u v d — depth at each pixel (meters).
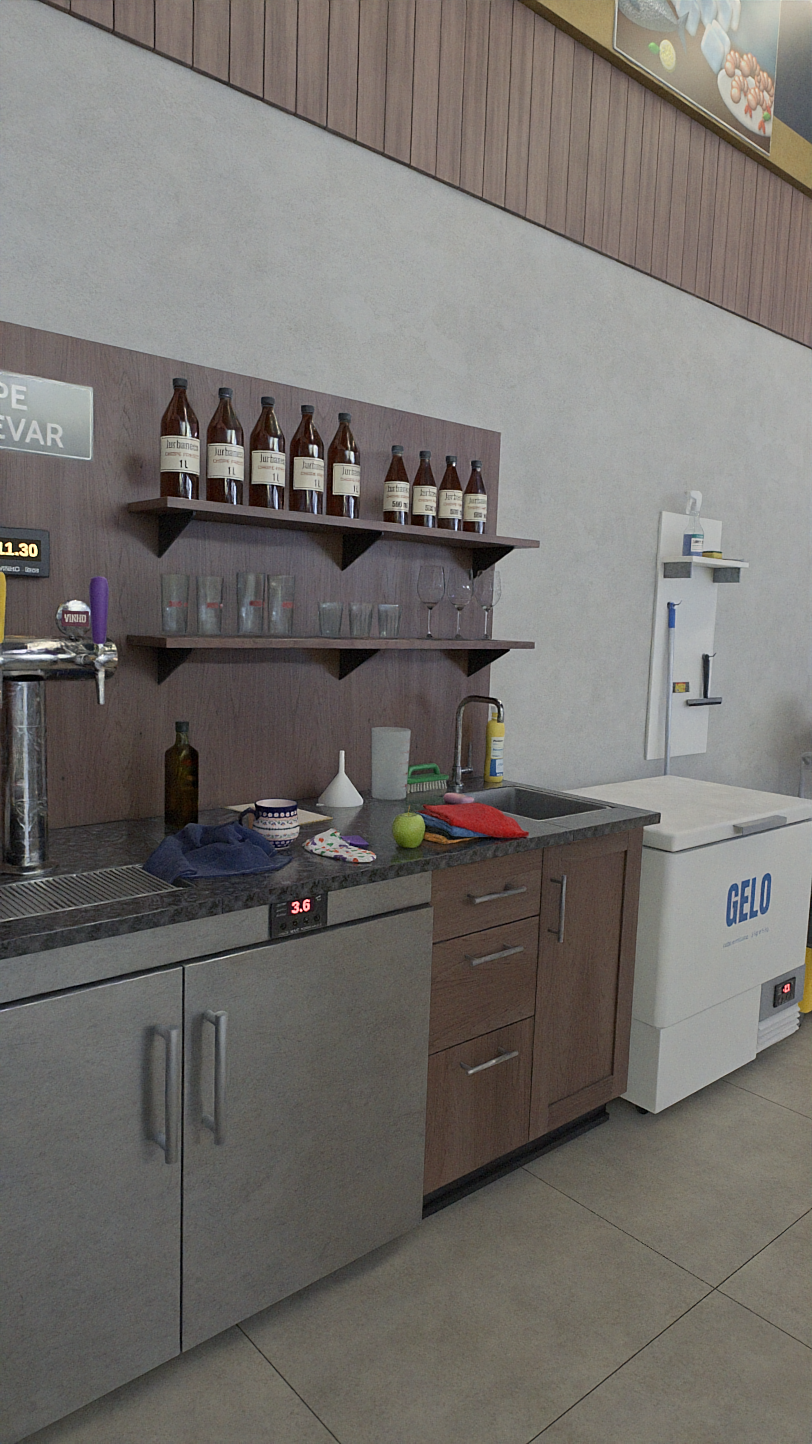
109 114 2.037
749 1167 2.467
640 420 3.380
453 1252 2.098
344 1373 1.753
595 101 3.019
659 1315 1.928
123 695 2.169
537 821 2.344
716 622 3.856
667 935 2.571
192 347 2.221
